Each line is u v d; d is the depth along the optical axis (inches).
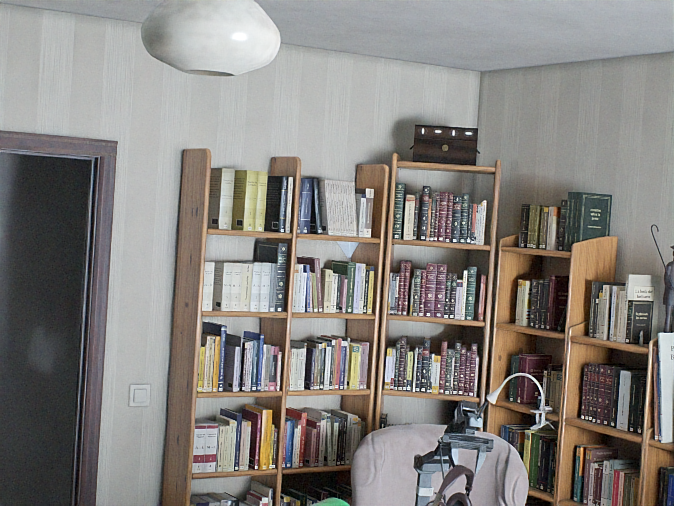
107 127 205.25
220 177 206.04
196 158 206.82
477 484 196.74
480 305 221.20
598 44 197.86
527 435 213.87
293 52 221.99
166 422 213.64
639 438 189.21
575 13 171.02
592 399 200.99
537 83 228.53
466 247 220.66
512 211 233.13
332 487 231.38
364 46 217.84
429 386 222.39
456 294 221.53
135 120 207.65
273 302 211.71
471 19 181.69
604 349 207.13
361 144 230.29
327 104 226.14
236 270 207.80
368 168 225.76
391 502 196.80
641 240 204.68
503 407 221.69
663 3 159.49
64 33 200.68
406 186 235.89
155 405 212.42
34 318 251.30
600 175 213.49
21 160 248.11
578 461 203.03
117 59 205.45
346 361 219.80
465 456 198.68
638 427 192.03
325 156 226.55
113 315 207.66
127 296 208.72
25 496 252.47
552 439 209.30
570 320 203.88
